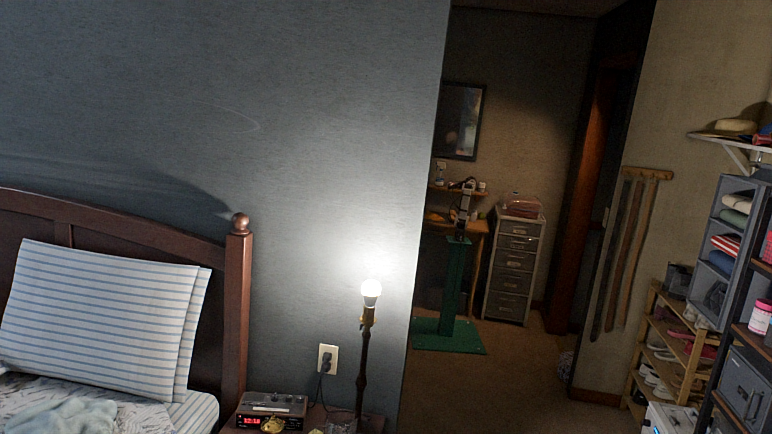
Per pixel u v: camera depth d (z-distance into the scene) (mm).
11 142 1893
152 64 1740
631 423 3098
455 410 3036
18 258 1839
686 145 2839
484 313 4275
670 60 2754
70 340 1729
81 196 1899
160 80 1748
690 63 2743
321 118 1692
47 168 1895
